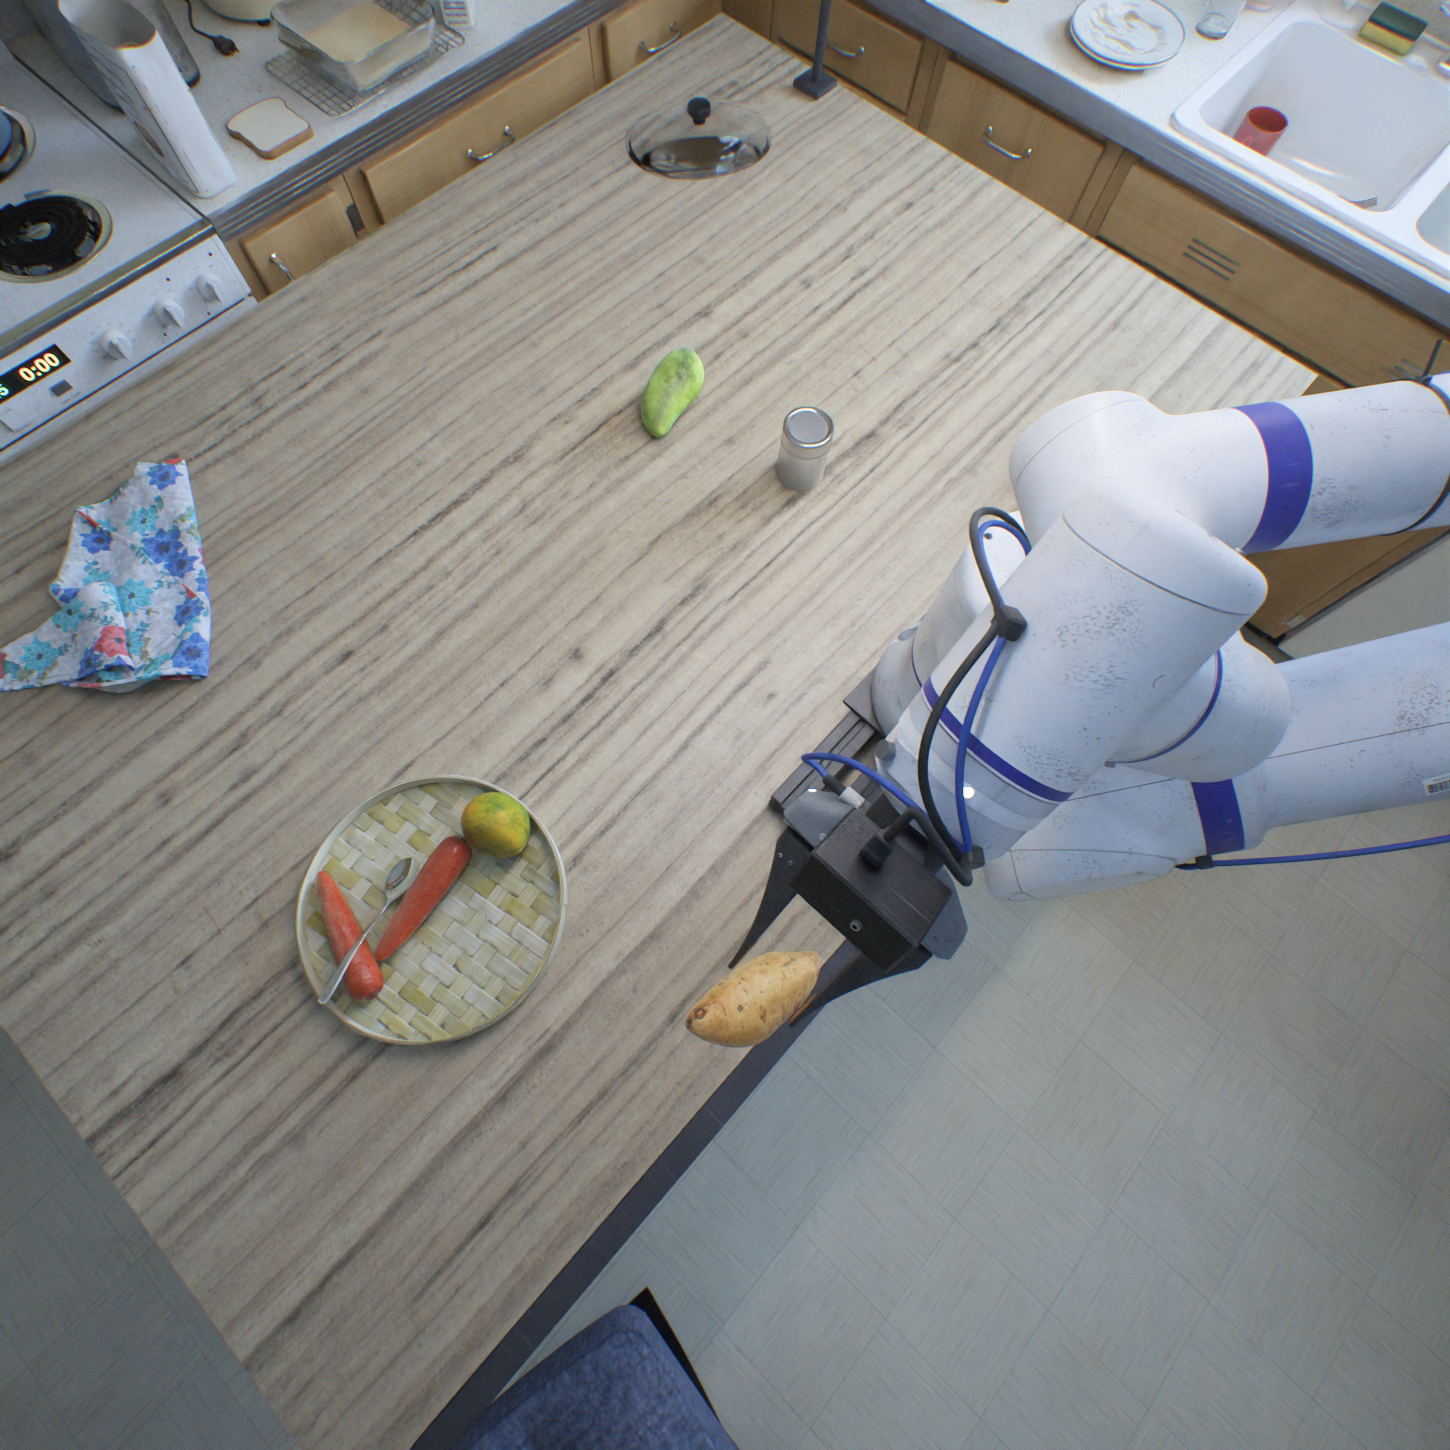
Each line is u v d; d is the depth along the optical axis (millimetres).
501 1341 754
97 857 906
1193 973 1726
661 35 1622
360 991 818
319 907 884
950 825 408
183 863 906
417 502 1089
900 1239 1534
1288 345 1433
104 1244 1504
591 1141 814
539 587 1045
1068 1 1465
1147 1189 1574
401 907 863
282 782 943
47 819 921
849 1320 1485
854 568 1066
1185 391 1193
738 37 1477
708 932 892
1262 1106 1633
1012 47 1412
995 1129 1607
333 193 1338
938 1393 1448
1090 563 351
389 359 1179
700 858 922
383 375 1168
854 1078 1637
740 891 909
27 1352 1442
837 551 1075
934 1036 1669
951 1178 1574
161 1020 846
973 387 1185
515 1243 780
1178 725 398
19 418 1182
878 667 935
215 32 1373
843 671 1011
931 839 353
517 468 1113
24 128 1271
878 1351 1469
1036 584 372
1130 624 344
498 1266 773
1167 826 610
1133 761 431
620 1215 793
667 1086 834
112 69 1072
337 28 1333
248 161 1260
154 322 1239
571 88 1546
